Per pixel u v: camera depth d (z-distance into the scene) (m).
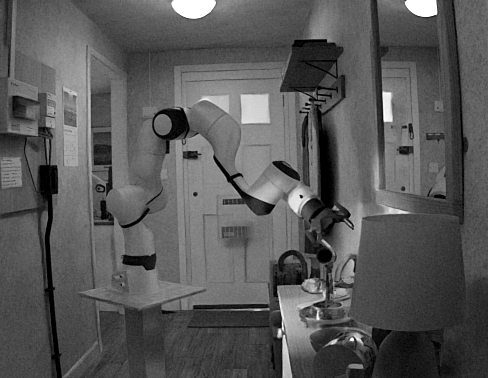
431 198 1.031
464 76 0.870
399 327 0.696
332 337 1.134
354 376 0.849
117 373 2.930
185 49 4.305
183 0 2.898
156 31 3.689
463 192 0.902
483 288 0.811
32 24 2.355
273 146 4.324
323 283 1.654
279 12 3.318
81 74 3.124
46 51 2.548
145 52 4.330
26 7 2.274
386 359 0.763
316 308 1.277
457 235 0.723
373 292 0.729
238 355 3.239
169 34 3.793
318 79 2.795
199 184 4.357
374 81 1.489
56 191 2.506
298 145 4.314
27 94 2.145
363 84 1.753
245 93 4.328
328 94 2.479
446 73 0.901
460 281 0.714
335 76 2.296
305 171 3.097
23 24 2.252
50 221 2.480
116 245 4.238
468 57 0.845
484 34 0.770
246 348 3.371
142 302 1.653
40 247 2.454
